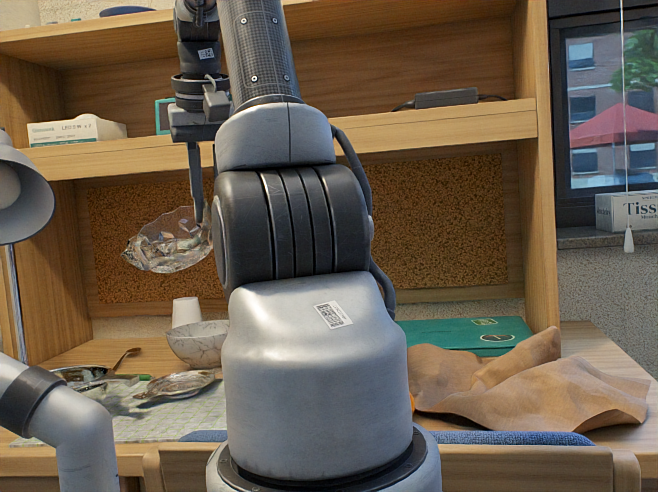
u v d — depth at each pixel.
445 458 0.553
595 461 0.527
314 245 0.309
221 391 0.925
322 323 0.280
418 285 1.239
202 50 0.709
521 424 0.708
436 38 1.190
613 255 1.189
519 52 1.081
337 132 0.359
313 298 0.296
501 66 1.175
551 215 0.946
